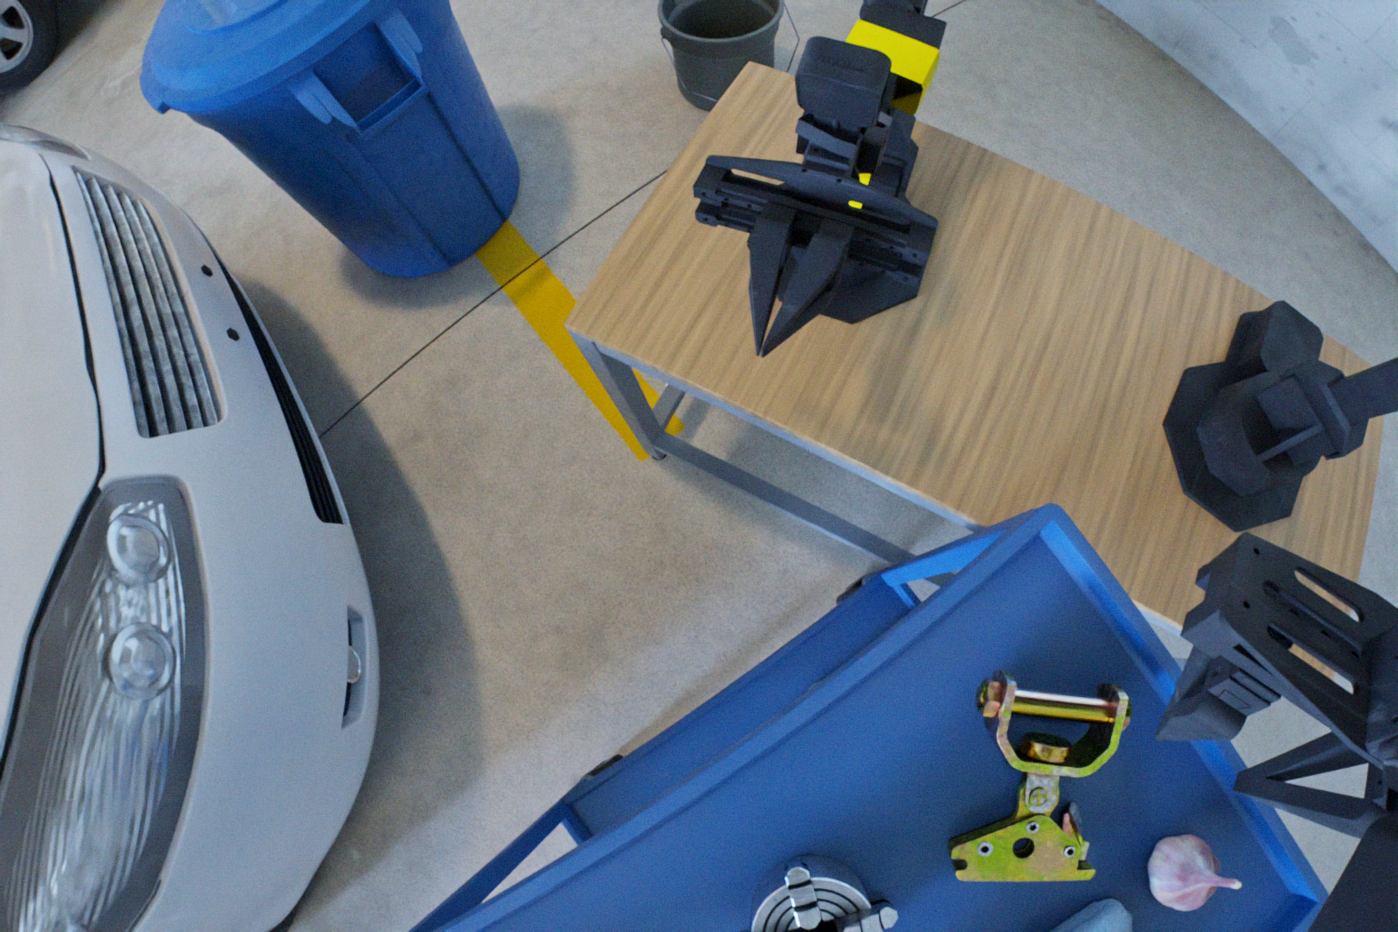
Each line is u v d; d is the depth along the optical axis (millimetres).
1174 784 380
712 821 400
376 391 1376
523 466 1309
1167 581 597
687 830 399
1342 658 147
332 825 849
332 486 1036
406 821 1139
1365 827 152
